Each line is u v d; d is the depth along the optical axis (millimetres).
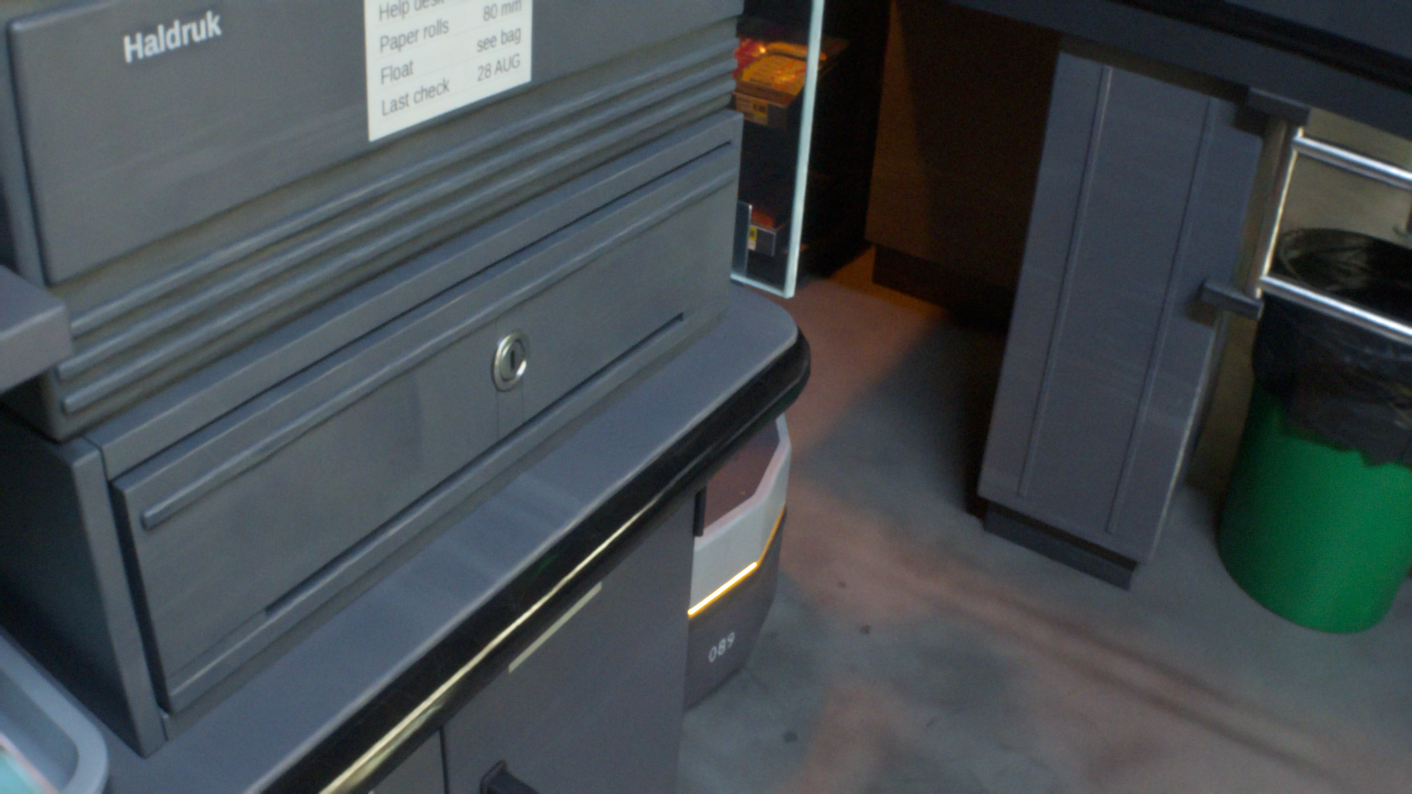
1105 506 1619
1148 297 1474
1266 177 1619
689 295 662
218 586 411
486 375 520
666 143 614
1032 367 1606
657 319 638
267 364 411
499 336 519
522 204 534
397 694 459
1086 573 1698
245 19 357
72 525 364
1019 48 2070
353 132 416
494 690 620
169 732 416
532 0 479
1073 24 1372
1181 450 1525
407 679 466
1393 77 1163
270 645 454
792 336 718
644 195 591
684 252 642
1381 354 1385
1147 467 1561
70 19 303
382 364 457
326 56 393
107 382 355
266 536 427
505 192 508
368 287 458
